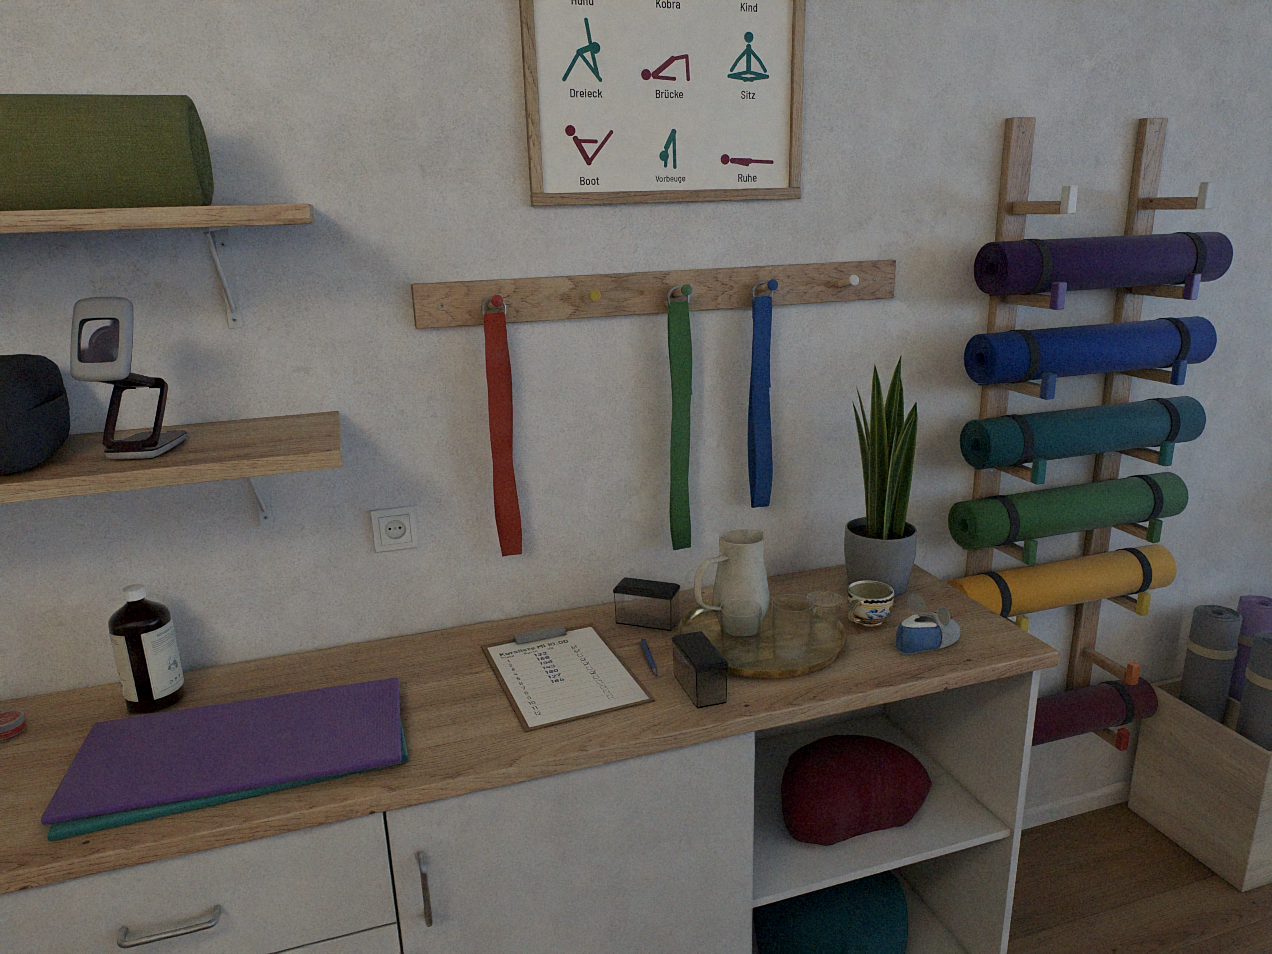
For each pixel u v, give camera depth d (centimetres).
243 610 168.8
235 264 152.5
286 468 135.2
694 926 157.2
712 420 188.6
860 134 181.5
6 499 124.6
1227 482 241.6
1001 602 206.7
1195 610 237.0
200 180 129.9
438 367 167.8
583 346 175.5
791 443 196.0
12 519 152.4
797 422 195.1
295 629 172.9
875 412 179.5
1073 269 187.6
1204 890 228.3
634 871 149.8
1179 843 243.8
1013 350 189.0
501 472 171.6
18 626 157.3
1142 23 194.9
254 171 149.6
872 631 174.6
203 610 166.5
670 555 194.2
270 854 128.4
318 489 167.0
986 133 190.3
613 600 192.9
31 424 127.2
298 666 167.1
